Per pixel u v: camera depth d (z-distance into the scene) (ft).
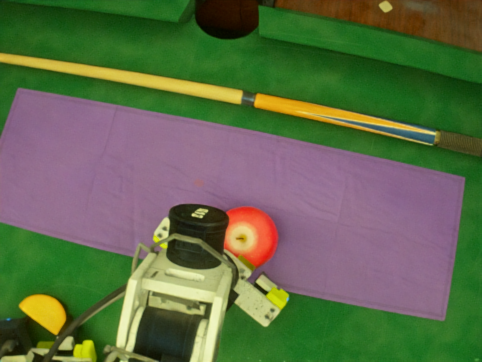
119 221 2.592
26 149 2.705
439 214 2.559
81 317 1.582
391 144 2.664
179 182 2.635
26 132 2.733
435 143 2.597
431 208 2.568
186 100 2.755
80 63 2.835
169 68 2.808
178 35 2.860
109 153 2.685
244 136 2.691
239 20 3.403
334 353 2.401
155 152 2.682
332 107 2.656
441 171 2.620
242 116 2.723
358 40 2.671
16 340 1.987
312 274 2.501
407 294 2.461
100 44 2.862
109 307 2.484
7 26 2.923
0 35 2.909
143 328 1.436
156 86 2.729
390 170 2.625
